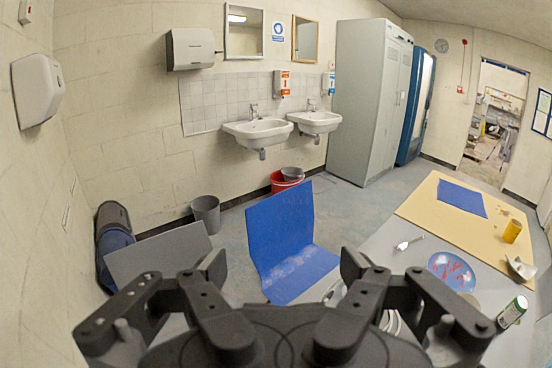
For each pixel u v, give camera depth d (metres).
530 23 0.849
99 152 1.197
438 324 0.055
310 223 1.044
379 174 2.675
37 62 0.368
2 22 0.174
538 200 1.806
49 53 0.681
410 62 2.210
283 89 1.823
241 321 0.054
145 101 1.284
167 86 1.339
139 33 1.056
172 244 0.669
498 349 0.266
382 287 0.070
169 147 1.528
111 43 0.972
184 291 0.073
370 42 1.821
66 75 0.863
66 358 0.273
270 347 0.052
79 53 0.862
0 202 0.262
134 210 1.511
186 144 1.607
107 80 1.060
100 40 0.915
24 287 0.261
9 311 0.166
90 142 1.132
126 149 1.320
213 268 0.113
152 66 1.214
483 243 0.642
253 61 1.669
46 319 0.290
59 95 0.543
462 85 2.513
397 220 0.820
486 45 1.911
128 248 0.575
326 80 2.170
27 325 0.203
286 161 2.383
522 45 1.391
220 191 1.985
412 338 0.391
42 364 0.172
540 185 1.751
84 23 0.791
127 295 0.071
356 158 2.440
